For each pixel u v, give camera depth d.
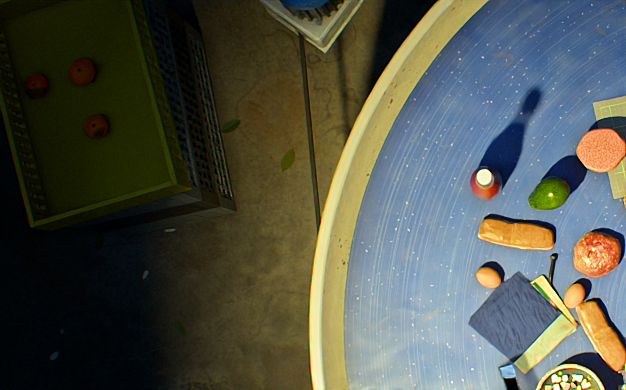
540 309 3.724
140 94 3.805
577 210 3.756
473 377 3.730
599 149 3.719
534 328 3.719
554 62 3.780
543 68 3.779
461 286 3.744
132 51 3.812
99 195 3.789
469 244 3.751
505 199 3.758
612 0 3.789
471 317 3.735
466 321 3.739
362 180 3.741
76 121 3.801
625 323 3.737
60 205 3.787
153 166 3.793
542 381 3.652
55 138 3.798
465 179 3.761
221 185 4.392
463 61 3.780
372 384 3.729
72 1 3.821
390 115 3.750
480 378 3.729
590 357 3.732
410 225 3.754
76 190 3.790
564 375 3.659
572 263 3.747
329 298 3.670
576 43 3.783
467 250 3.750
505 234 3.727
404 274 3.746
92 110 3.803
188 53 4.300
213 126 4.467
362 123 3.650
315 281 3.626
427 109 3.773
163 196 3.770
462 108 3.773
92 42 3.814
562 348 3.734
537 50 3.782
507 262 3.748
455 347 3.735
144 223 4.298
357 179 3.713
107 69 3.810
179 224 4.529
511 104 3.773
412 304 3.742
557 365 3.731
